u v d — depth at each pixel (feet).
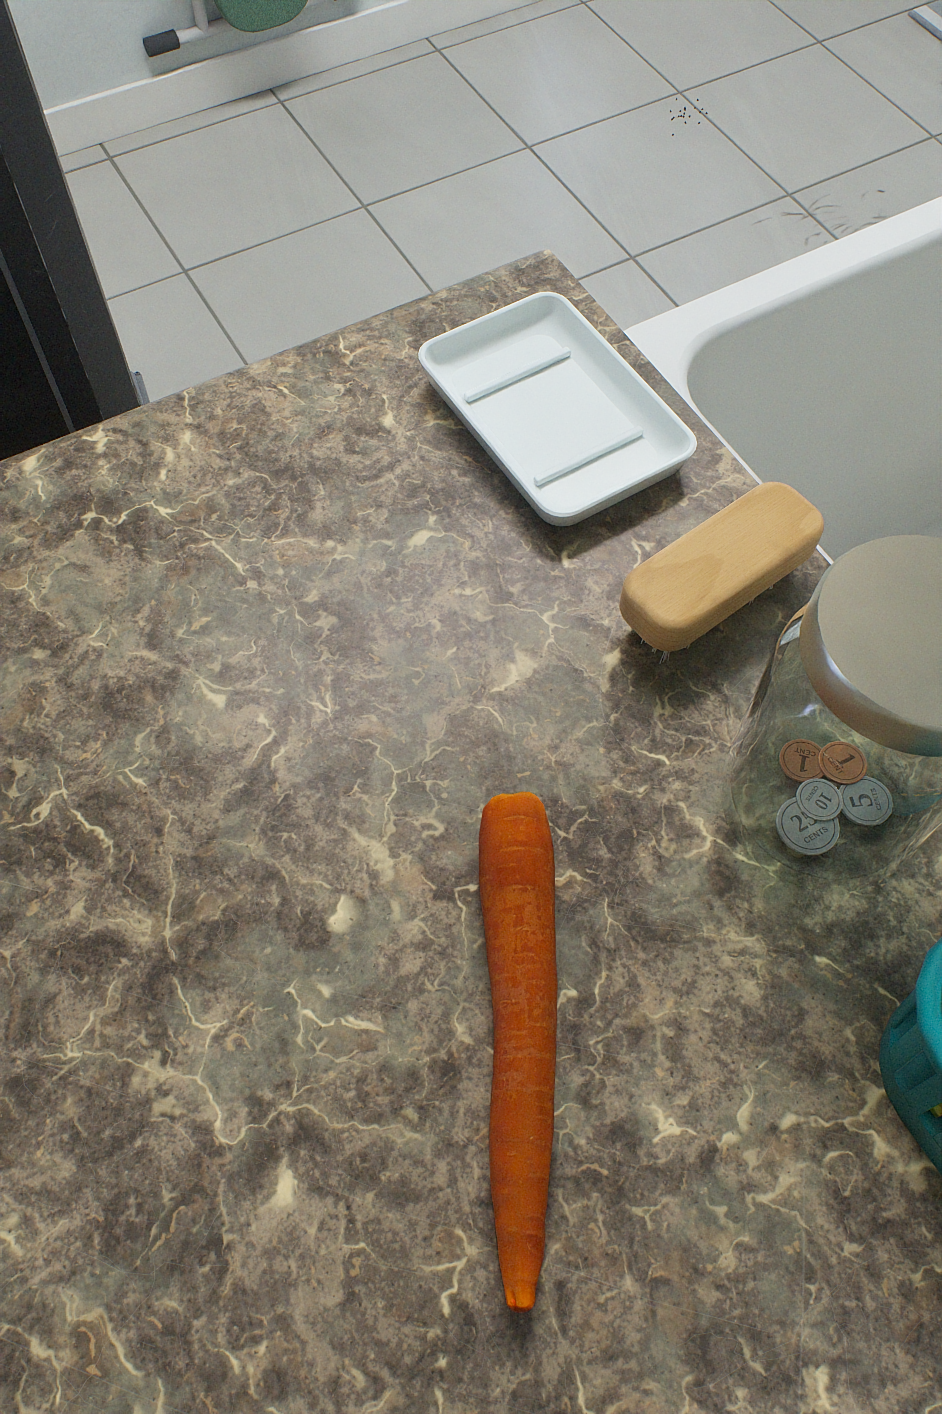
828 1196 1.267
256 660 1.590
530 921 1.330
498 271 1.982
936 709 1.096
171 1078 1.316
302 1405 1.163
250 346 6.018
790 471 2.703
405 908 1.419
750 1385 1.178
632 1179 1.272
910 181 6.765
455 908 1.421
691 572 1.538
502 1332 1.197
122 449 1.770
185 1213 1.247
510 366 1.852
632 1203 1.260
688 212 6.595
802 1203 1.263
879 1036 1.353
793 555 1.566
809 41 7.431
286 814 1.478
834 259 2.269
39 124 3.209
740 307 2.198
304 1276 1.220
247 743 1.527
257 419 1.804
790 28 7.499
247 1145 1.282
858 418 2.684
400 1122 1.297
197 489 1.734
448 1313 1.205
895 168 6.822
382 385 1.844
